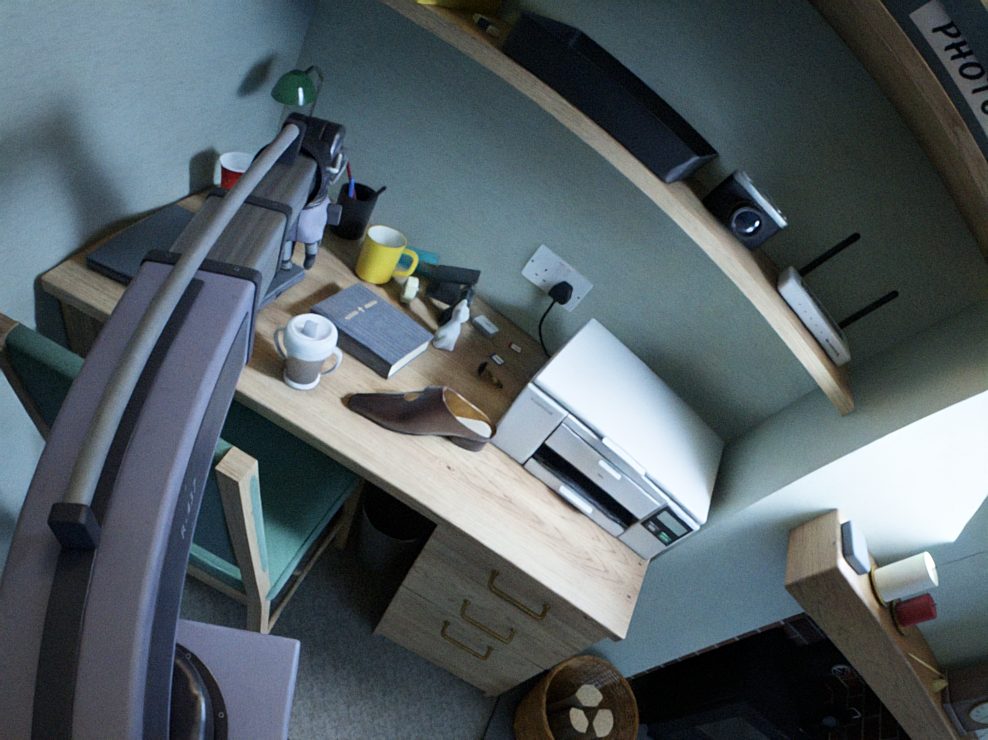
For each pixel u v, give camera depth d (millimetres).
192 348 182
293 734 1107
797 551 850
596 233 667
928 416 598
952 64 198
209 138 301
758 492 873
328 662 1194
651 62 354
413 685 1360
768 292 569
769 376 902
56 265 247
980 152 275
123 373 138
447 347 746
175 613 229
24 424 385
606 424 753
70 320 333
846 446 724
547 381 676
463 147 502
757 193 480
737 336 832
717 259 524
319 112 388
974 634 1003
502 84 392
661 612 1260
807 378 881
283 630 1113
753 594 1110
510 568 822
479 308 813
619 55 346
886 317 699
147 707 185
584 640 1047
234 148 362
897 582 812
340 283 599
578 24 296
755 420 1018
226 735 306
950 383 584
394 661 1328
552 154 521
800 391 916
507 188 585
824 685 1814
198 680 262
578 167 543
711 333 838
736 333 826
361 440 632
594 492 897
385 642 1315
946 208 469
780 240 620
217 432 246
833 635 919
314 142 227
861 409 736
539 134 484
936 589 923
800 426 870
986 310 573
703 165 493
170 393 176
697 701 1599
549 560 859
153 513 176
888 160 429
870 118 373
